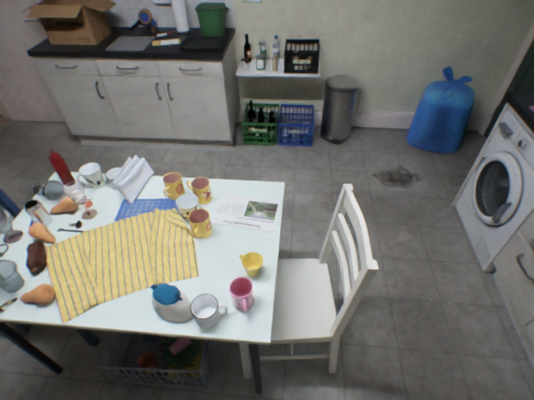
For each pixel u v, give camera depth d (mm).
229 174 2854
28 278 1259
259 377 1458
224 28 2677
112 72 2592
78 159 3050
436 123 2828
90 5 2421
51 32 2539
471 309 1934
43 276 1264
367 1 2583
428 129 2889
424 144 2988
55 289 1219
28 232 1357
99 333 1875
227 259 1304
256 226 1416
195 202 1443
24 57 3036
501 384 1650
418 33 2709
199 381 1681
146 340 1772
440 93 2705
